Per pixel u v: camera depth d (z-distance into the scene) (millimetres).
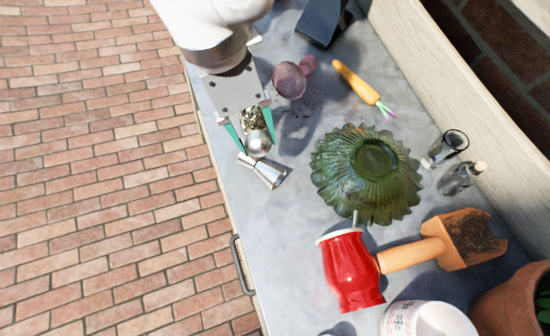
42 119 1585
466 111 617
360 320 511
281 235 558
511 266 575
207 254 1375
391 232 580
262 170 571
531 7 372
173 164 1544
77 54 1774
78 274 1299
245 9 269
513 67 604
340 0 714
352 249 479
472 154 630
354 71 745
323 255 504
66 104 1634
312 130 662
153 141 1587
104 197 1442
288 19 800
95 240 1361
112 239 1367
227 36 311
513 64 603
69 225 1378
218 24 296
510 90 617
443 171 647
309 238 561
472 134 618
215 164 1318
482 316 485
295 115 675
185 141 1605
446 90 648
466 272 562
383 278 543
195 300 1292
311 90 709
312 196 596
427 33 657
